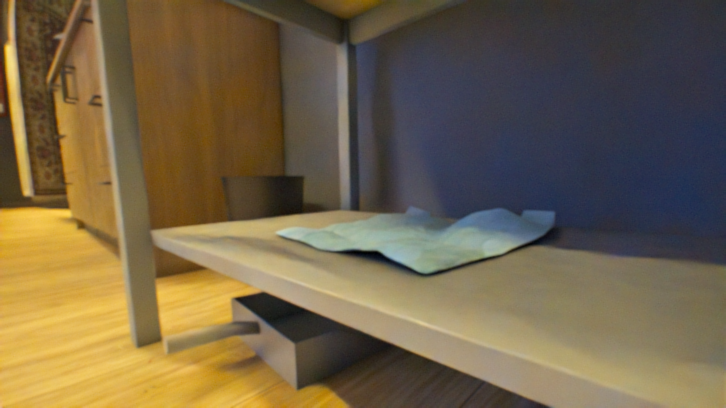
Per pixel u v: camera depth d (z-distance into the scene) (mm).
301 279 289
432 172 840
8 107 3914
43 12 2170
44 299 809
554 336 178
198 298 806
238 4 663
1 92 3841
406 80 862
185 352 550
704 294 235
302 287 278
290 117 1216
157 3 921
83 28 1163
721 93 489
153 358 532
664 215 549
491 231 446
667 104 532
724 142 493
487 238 406
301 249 414
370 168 980
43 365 513
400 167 906
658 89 538
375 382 462
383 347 551
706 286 251
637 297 232
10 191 3988
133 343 575
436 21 787
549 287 257
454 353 185
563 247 400
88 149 1349
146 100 921
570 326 189
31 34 2080
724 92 487
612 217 598
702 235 521
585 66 600
